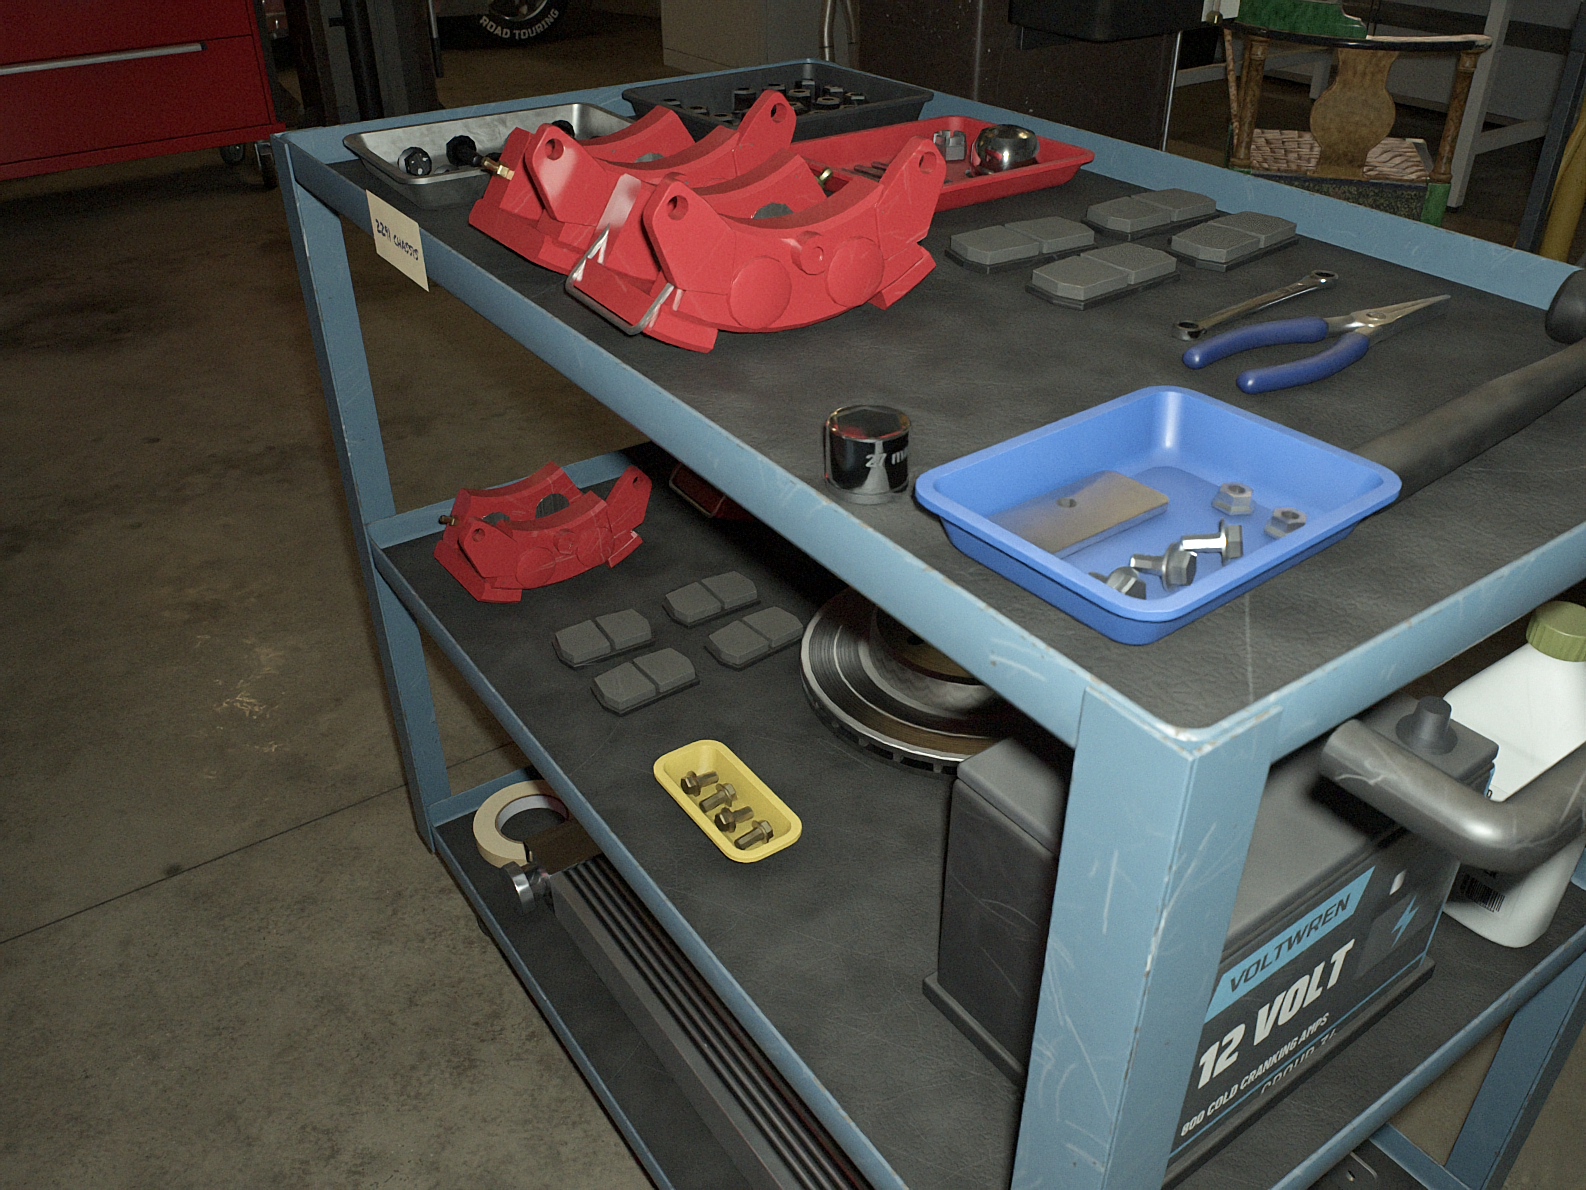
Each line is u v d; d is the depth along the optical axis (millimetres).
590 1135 1317
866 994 805
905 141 1074
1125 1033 451
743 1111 1085
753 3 5368
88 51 3838
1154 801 400
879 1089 747
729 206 777
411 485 2518
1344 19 2585
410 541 1280
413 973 1496
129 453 2647
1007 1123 727
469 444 2669
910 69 1927
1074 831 439
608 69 6022
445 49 6514
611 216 757
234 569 2257
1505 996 763
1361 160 2783
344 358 1172
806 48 5535
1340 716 439
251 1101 1350
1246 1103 715
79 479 2551
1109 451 588
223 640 2073
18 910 1578
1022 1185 547
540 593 1199
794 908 867
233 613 2139
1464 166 3956
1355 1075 751
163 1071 1381
